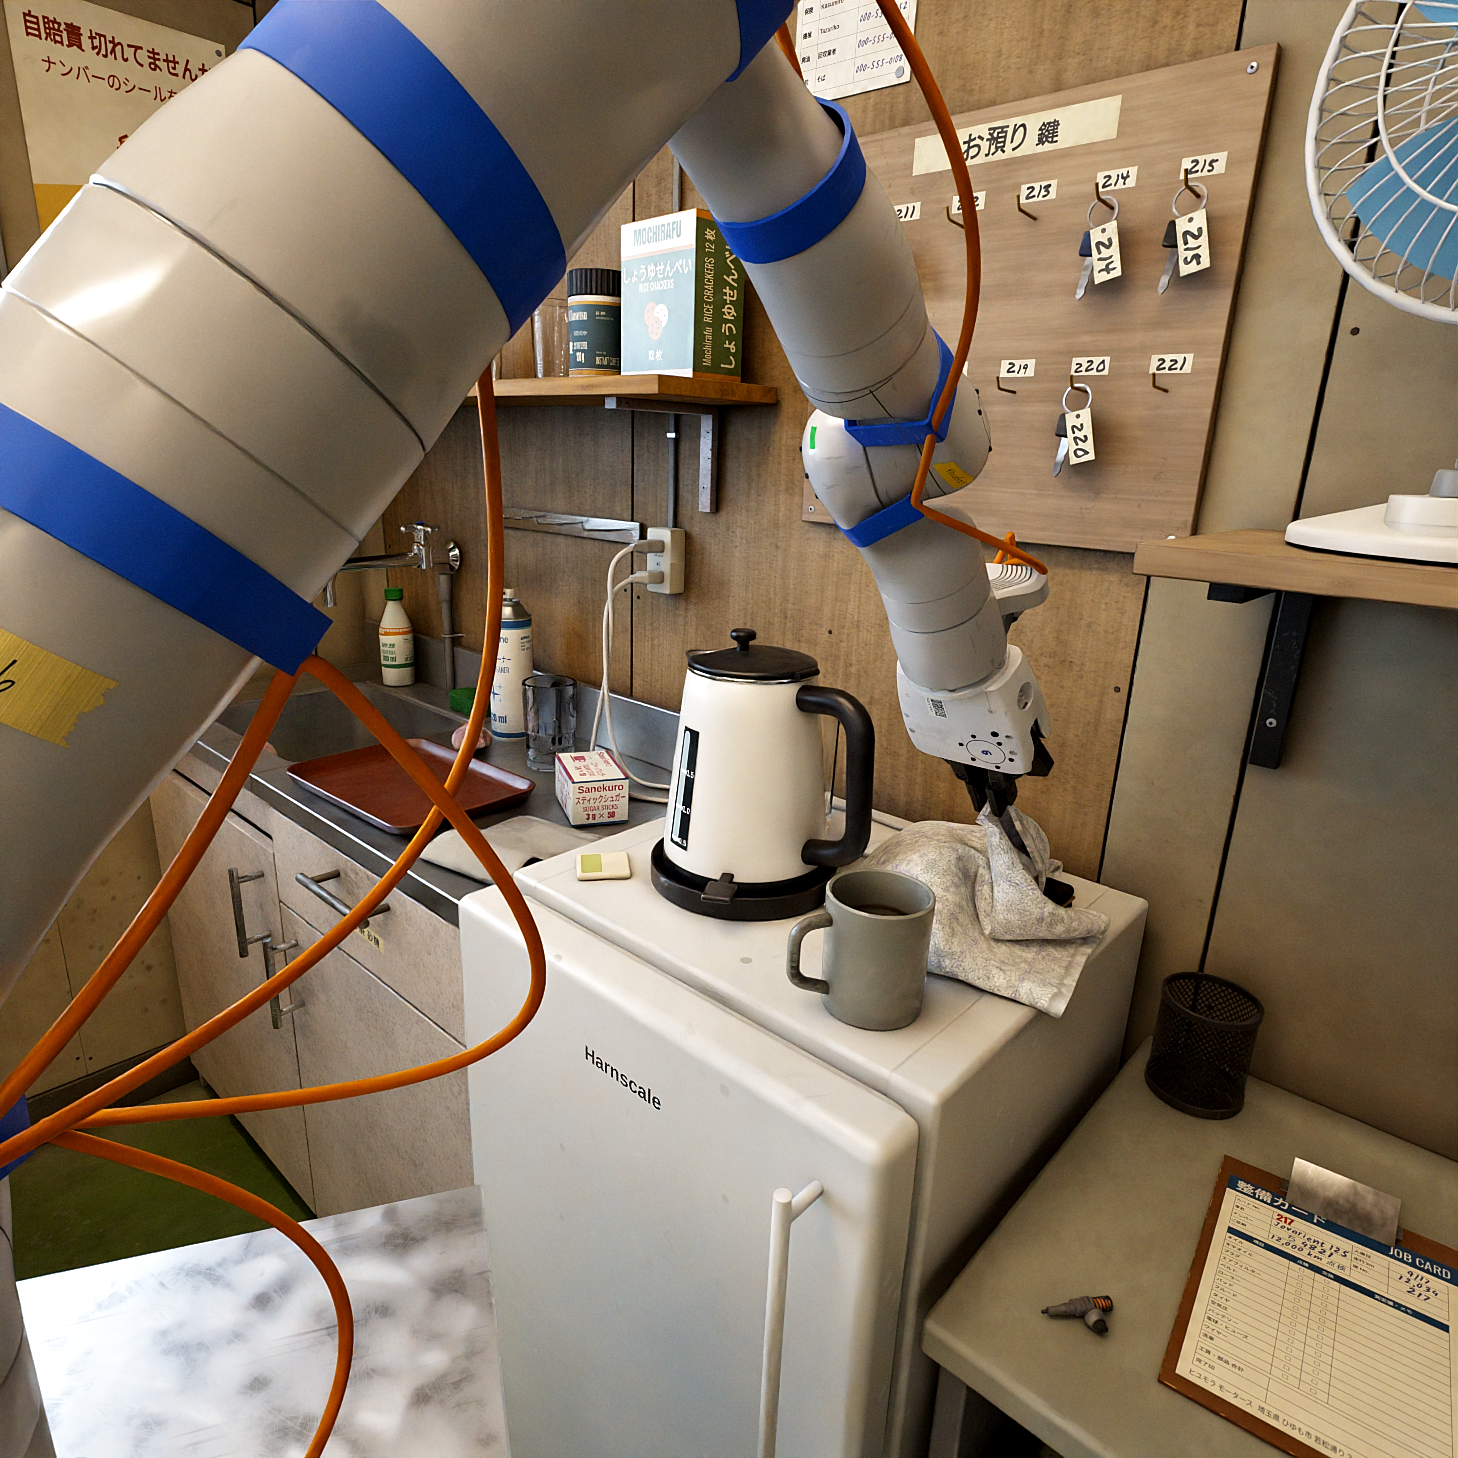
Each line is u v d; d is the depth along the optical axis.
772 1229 0.563
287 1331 0.466
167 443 0.194
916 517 0.527
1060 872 0.867
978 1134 0.663
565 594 1.435
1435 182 0.508
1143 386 0.806
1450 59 0.647
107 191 0.195
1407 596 0.502
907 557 0.560
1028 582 0.637
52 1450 0.296
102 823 0.216
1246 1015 0.866
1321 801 0.790
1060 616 0.913
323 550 0.230
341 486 0.222
